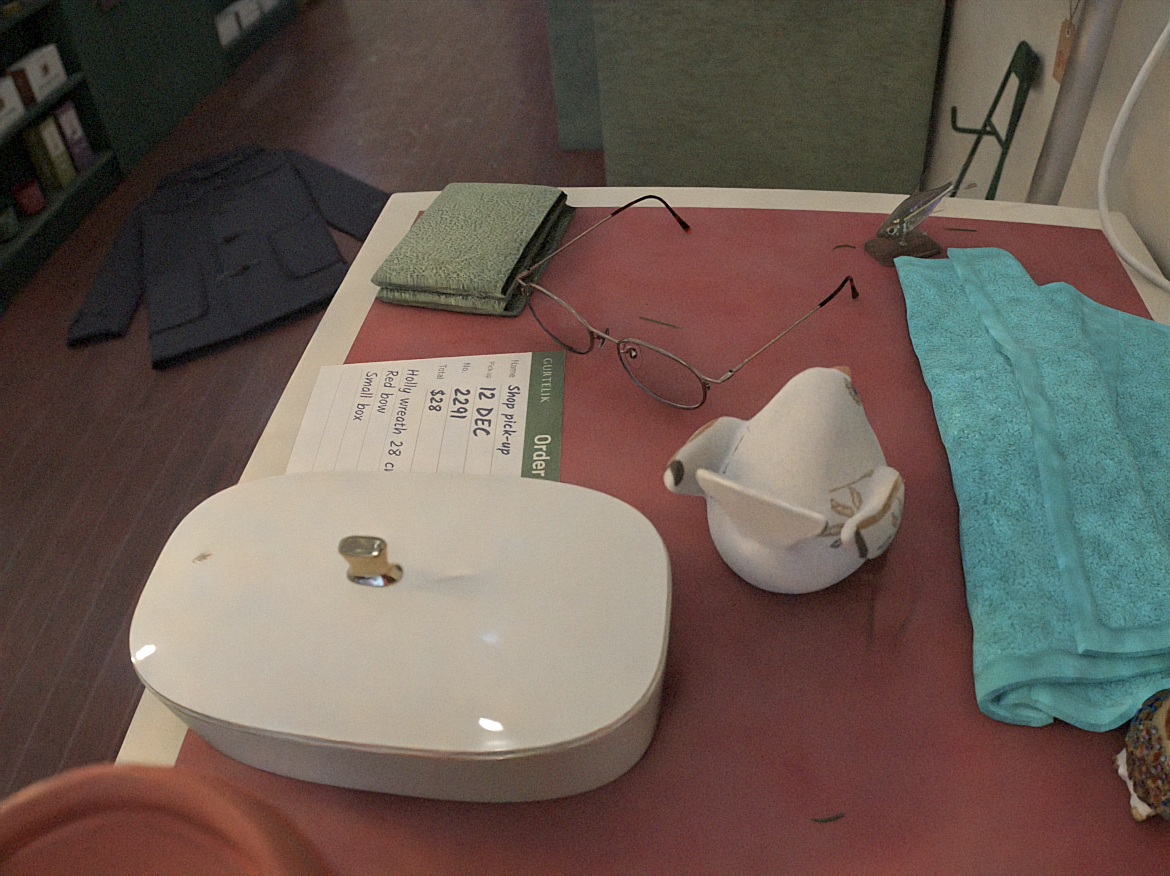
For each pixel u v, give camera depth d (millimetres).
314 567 295
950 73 1029
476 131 2338
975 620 311
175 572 306
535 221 513
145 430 1567
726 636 332
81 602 1284
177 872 128
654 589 292
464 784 275
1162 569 313
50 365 1754
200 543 314
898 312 463
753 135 1145
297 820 288
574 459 403
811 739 298
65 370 1734
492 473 400
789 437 307
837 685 313
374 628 277
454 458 408
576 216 553
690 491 323
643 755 300
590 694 264
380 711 262
